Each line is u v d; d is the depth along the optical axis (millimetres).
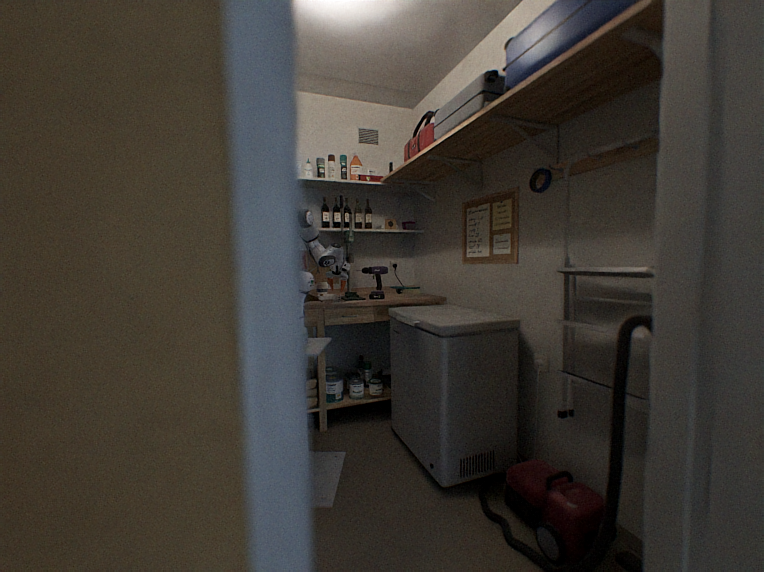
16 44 263
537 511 1367
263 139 318
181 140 306
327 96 2694
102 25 281
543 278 1686
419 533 1413
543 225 1673
